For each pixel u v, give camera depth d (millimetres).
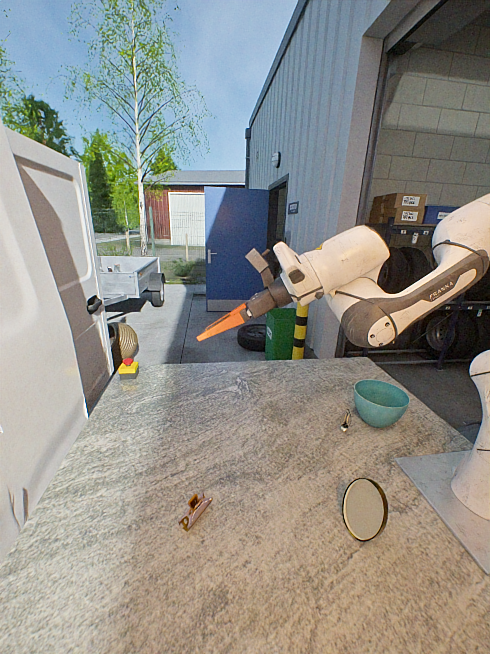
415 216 2594
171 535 618
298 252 3187
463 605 516
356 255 462
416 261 2670
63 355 888
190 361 3198
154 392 1141
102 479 747
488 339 3018
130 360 1231
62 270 1287
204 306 5377
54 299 865
